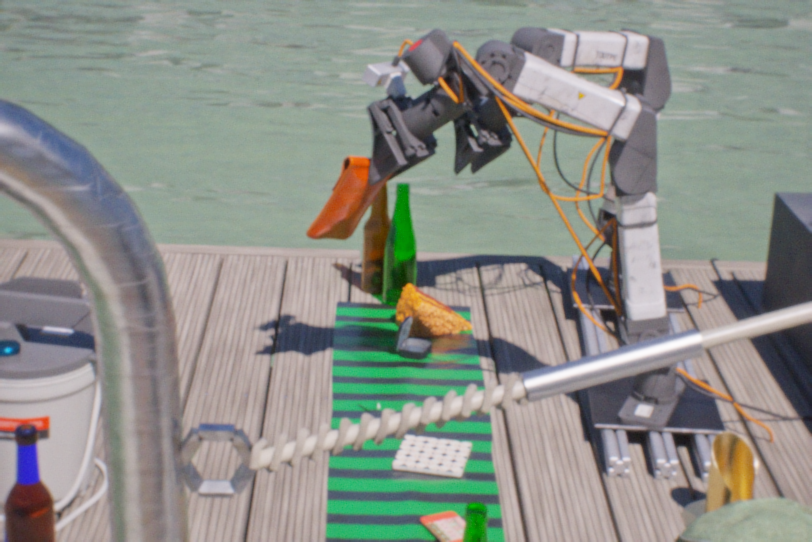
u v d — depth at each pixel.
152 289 0.489
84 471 2.201
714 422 2.468
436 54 2.330
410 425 0.523
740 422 2.561
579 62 2.756
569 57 2.733
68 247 0.482
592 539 2.189
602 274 3.042
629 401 2.503
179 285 3.034
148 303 0.488
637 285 2.442
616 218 2.441
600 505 2.281
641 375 2.497
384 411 0.521
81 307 2.155
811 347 2.747
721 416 2.579
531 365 2.740
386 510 2.241
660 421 2.440
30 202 0.472
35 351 2.179
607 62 2.790
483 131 2.758
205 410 2.523
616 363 0.530
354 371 2.685
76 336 2.233
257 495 2.268
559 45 2.714
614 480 2.355
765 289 3.030
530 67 2.325
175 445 0.509
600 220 2.953
